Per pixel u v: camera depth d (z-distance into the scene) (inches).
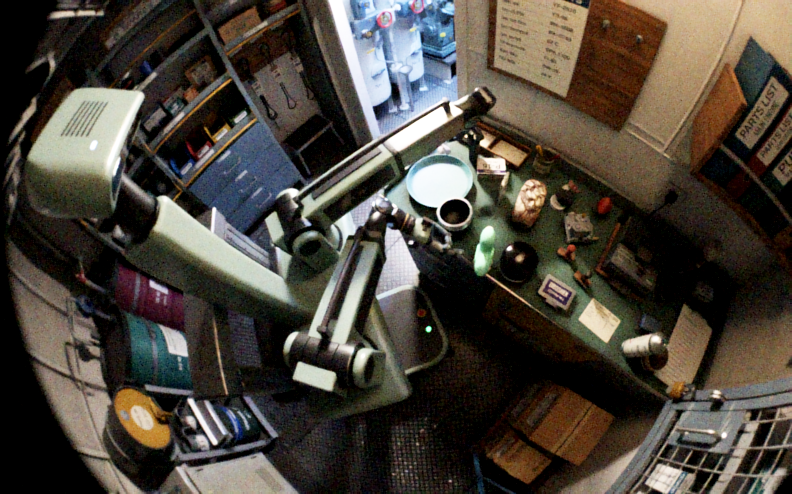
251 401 51.91
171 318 53.32
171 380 35.32
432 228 31.05
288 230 22.06
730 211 21.73
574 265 33.07
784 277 14.15
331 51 61.62
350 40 57.14
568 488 27.54
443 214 36.74
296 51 70.79
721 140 12.68
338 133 101.14
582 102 29.85
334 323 18.93
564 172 40.37
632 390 30.94
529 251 30.98
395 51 87.16
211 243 12.88
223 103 57.05
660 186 29.40
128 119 5.66
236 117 56.15
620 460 24.09
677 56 17.26
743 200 13.68
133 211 7.12
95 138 3.74
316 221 23.65
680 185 26.66
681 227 30.12
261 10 49.56
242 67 56.58
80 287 26.72
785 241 10.38
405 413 53.11
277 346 22.83
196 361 12.79
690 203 26.76
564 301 30.27
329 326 18.72
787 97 5.90
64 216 2.39
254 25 45.61
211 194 59.29
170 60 32.34
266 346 22.77
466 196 39.45
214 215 19.54
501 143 43.96
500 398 53.78
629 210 32.53
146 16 20.57
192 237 11.17
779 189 9.72
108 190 4.08
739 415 6.35
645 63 20.29
